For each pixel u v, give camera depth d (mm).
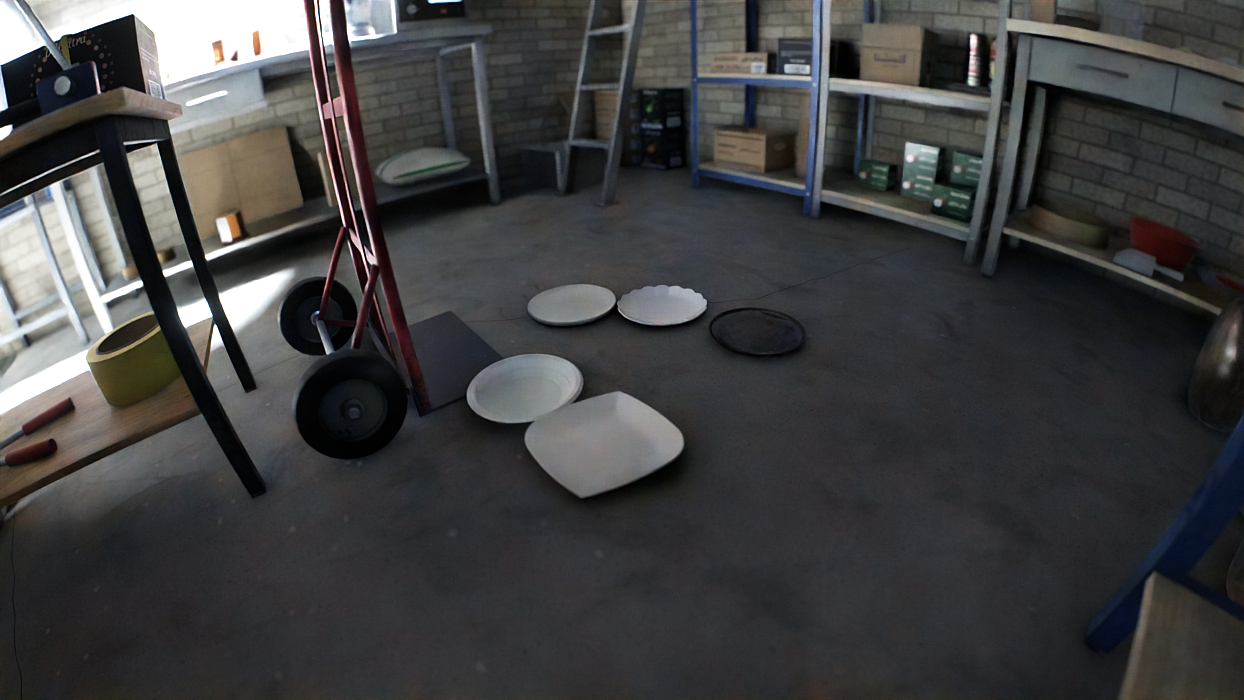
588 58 2129
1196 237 1059
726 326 1123
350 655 475
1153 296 1255
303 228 2182
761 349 1031
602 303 1249
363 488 720
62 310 1162
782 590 558
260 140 1844
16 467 420
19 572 439
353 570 584
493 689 457
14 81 333
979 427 784
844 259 1503
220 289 1599
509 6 2376
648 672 478
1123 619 360
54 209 1267
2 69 308
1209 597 282
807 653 482
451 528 657
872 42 1510
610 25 2815
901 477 703
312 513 668
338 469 756
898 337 1071
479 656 491
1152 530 520
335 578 569
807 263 1474
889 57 1490
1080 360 947
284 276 1642
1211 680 210
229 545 595
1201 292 881
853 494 684
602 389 944
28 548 488
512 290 1368
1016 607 481
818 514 658
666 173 2732
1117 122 1164
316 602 533
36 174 322
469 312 1260
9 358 1217
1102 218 1207
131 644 413
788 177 2041
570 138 2267
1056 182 1434
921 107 1749
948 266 1457
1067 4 1119
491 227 1938
